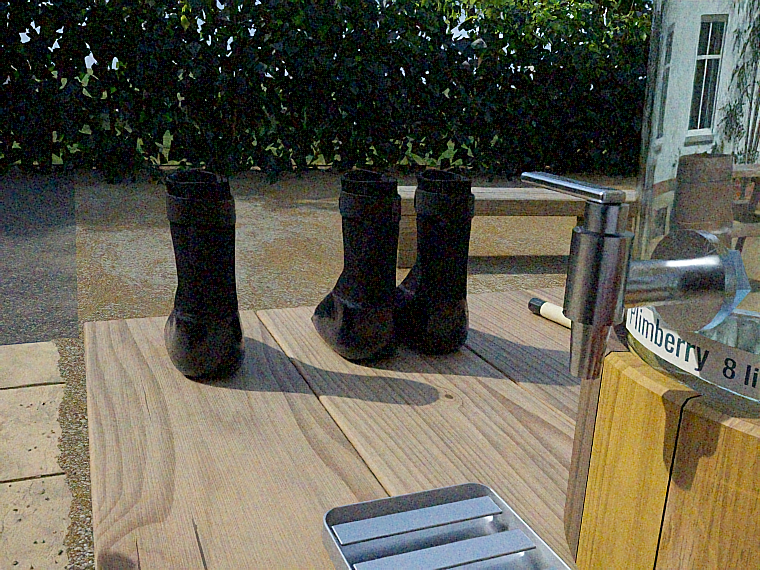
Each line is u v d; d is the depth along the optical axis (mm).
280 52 6702
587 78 8210
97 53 6473
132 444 474
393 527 374
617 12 21683
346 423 516
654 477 310
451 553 355
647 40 8828
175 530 388
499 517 402
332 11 6996
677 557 304
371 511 393
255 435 493
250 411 527
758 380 283
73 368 2510
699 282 290
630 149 9173
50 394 2318
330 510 381
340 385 579
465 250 627
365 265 594
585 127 8605
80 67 6802
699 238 290
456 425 521
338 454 474
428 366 626
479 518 409
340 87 7336
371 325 603
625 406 325
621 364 331
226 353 564
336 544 354
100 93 6761
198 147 7138
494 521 404
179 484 431
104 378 571
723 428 280
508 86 8007
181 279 553
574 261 276
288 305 3321
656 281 282
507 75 7834
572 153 8943
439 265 622
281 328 701
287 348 652
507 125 8094
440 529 397
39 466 1901
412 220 3993
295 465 458
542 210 4121
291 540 384
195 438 485
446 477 453
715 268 284
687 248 296
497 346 682
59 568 1525
